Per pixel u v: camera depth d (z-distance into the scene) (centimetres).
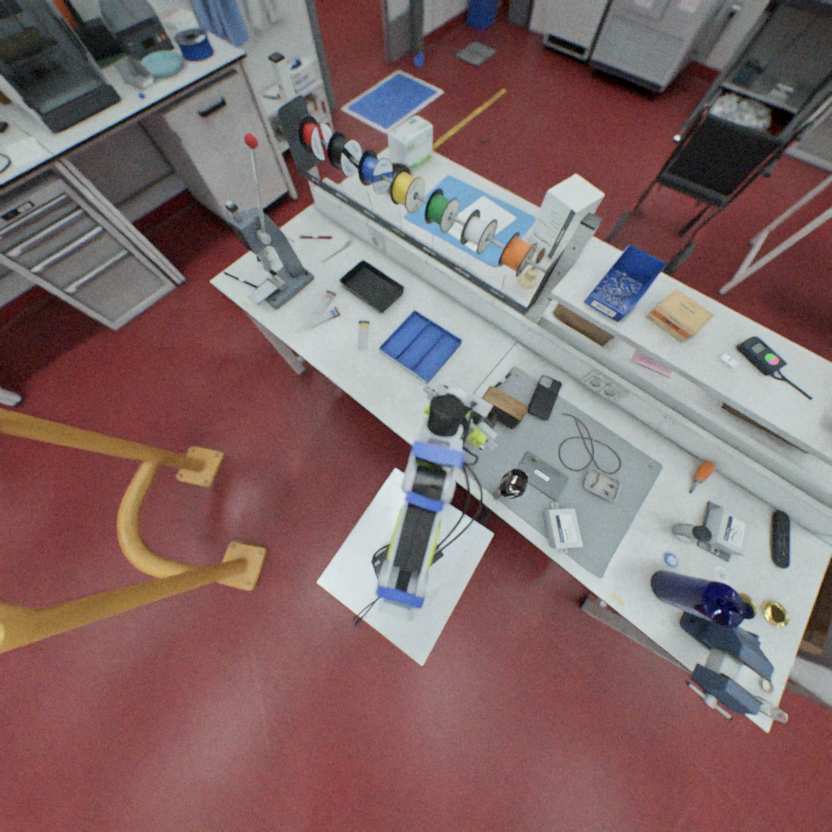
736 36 292.2
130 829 134.4
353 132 295.7
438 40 351.2
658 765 141.3
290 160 282.2
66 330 220.8
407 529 46.8
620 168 278.0
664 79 292.2
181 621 160.6
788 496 86.6
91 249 184.6
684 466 97.6
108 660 155.0
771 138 155.3
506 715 147.4
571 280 79.4
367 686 151.3
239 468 187.4
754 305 227.4
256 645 157.0
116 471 186.8
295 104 102.9
